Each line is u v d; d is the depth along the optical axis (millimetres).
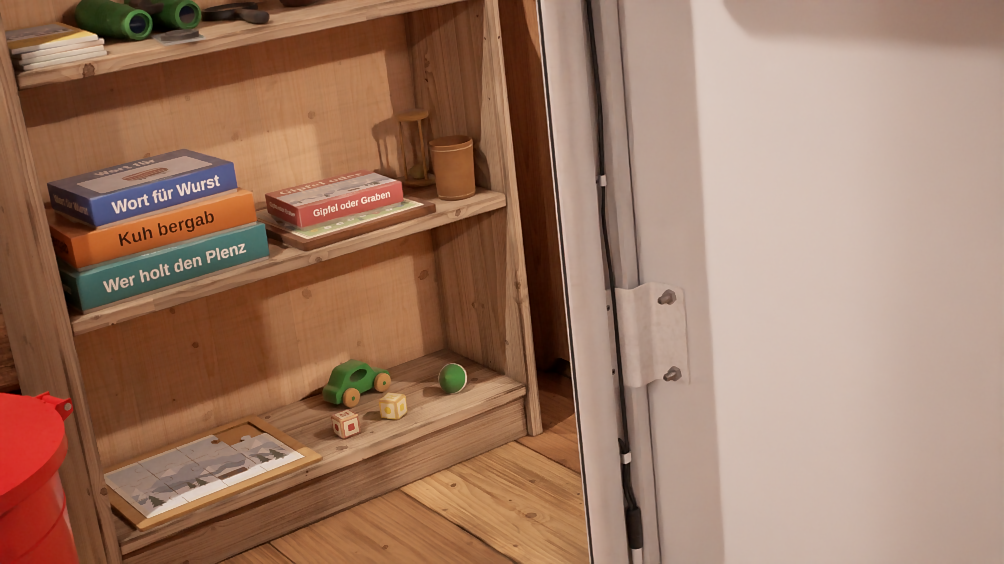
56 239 1992
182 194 2017
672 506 1451
